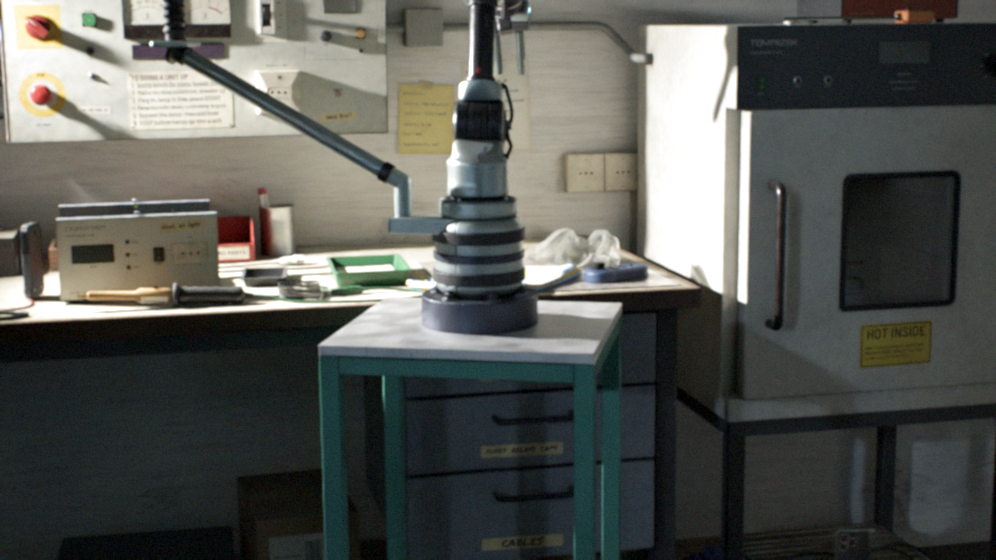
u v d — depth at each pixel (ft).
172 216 8.412
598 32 10.647
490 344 6.872
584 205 10.844
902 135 9.085
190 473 10.545
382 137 10.437
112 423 10.365
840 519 11.743
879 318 9.261
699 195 9.495
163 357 10.364
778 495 11.588
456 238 7.093
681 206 9.839
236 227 10.196
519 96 10.593
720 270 9.195
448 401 8.494
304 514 9.389
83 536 9.894
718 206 9.176
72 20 9.320
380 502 9.663
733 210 9.121
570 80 10.662
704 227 9.434
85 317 7.987
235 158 10.240
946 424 11.806
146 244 8.402
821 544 11.121
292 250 10.063
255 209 10.329
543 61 10.595
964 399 9.527
